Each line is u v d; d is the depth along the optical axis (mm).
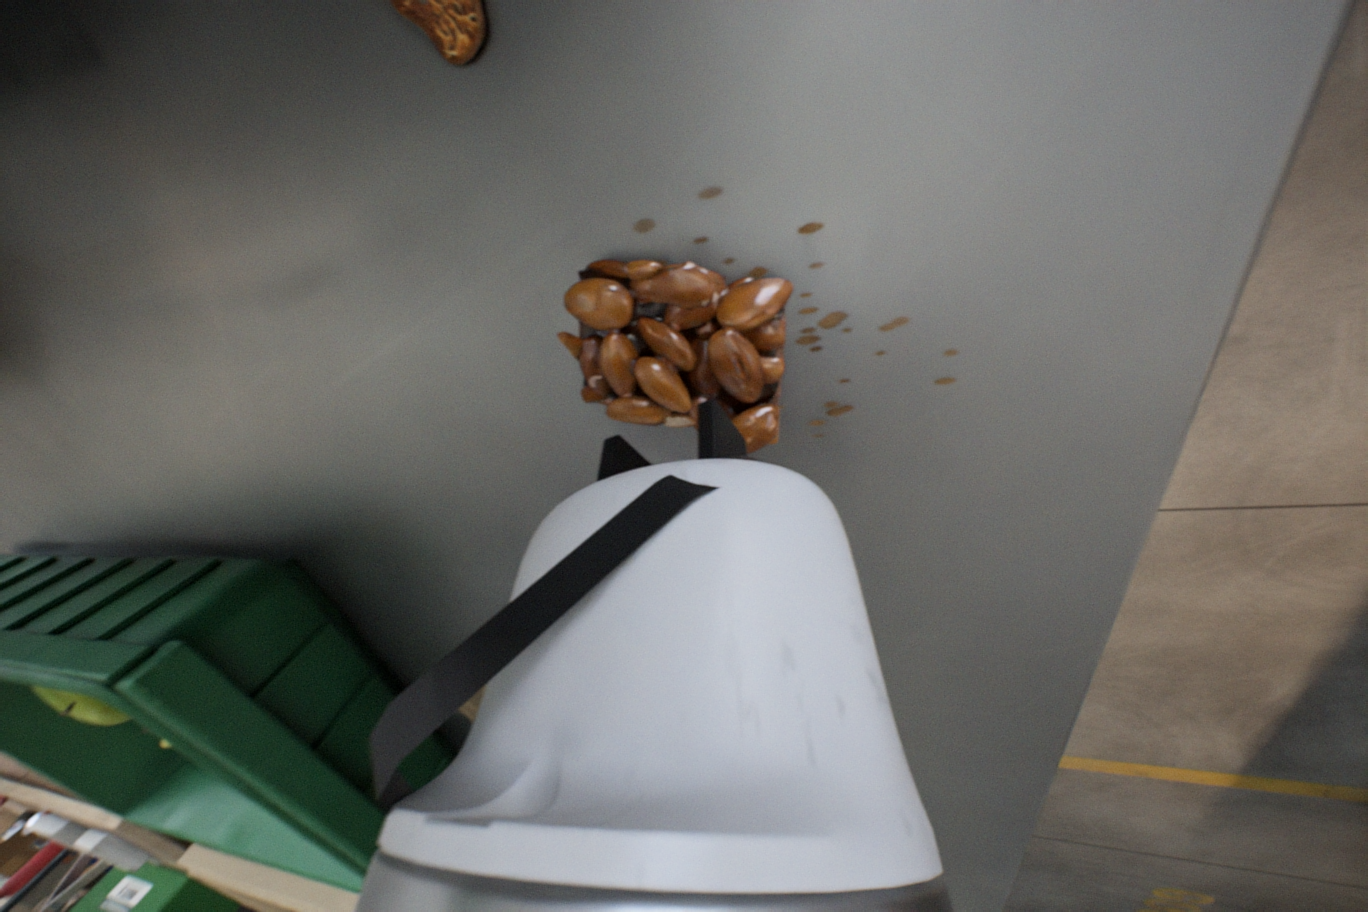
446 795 55
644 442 167
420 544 233
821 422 146
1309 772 1310
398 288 155
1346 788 1311
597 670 59
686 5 101
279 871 420
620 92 112
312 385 189
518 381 165
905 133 104
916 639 189
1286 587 1030
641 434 165
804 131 108
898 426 142
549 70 113
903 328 126
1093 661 174
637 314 129
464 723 344
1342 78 624
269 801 238
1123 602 1147
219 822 387
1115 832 1681
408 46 117
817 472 157
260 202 150
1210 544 1016
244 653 232
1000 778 228
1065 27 90
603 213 128
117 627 218
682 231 125
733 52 103
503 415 175
